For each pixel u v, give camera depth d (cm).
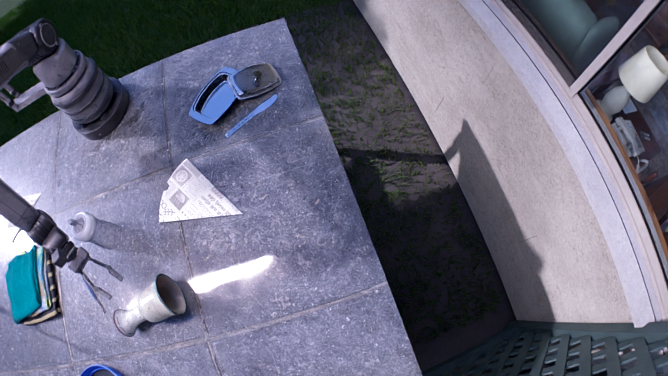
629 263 66.2
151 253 68.3
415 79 175.8
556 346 90.6
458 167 162.4
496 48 100.4
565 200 91.8
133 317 57.5
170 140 78.4
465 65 124.4
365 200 166.6
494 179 132.0
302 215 71.6
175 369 59.2
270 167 75.6
